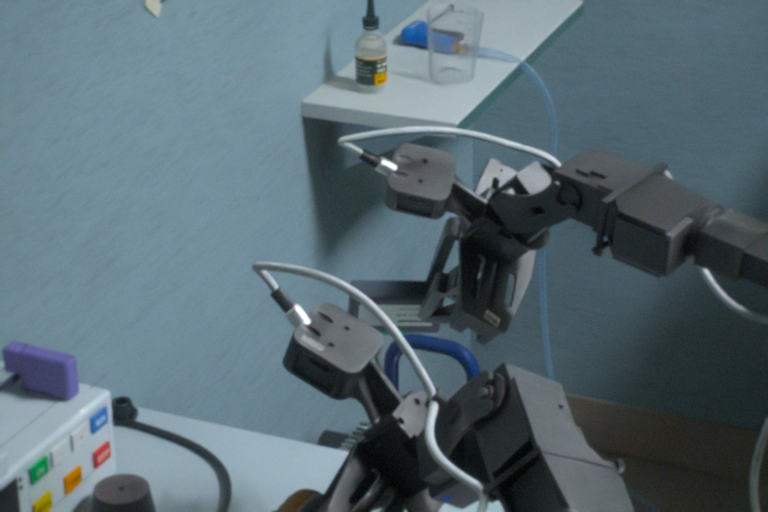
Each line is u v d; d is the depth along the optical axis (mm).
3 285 1900
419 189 1386
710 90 3005
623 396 3295
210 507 1646
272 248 2502
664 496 3218
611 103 3080
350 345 1128
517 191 1397
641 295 3201
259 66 2374
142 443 1743
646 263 1311
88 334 2078
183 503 1652
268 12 2373
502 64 2634
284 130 2476
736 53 2963
